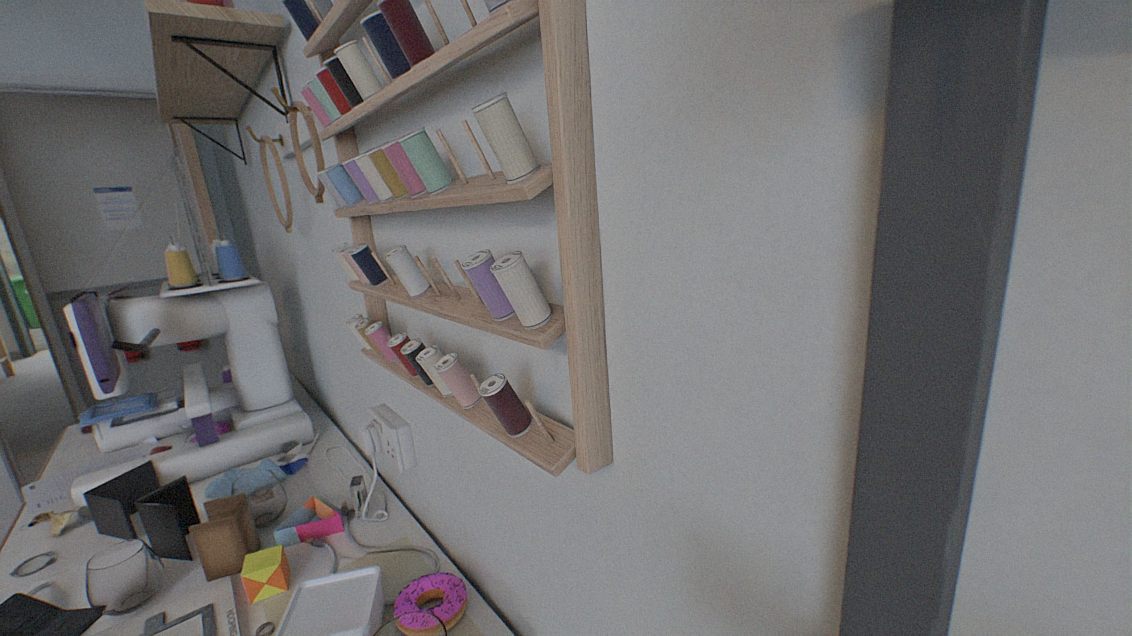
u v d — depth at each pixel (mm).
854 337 242
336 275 1036
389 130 639
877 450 215
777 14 235
